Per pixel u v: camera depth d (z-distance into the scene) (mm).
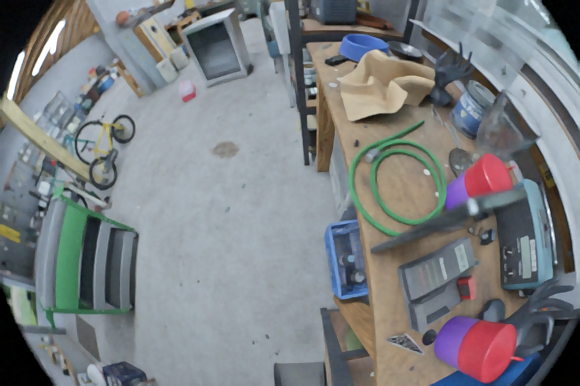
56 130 2035
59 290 277
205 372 670
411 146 259
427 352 131
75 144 1055
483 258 167
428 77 260
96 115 2761
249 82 1764
